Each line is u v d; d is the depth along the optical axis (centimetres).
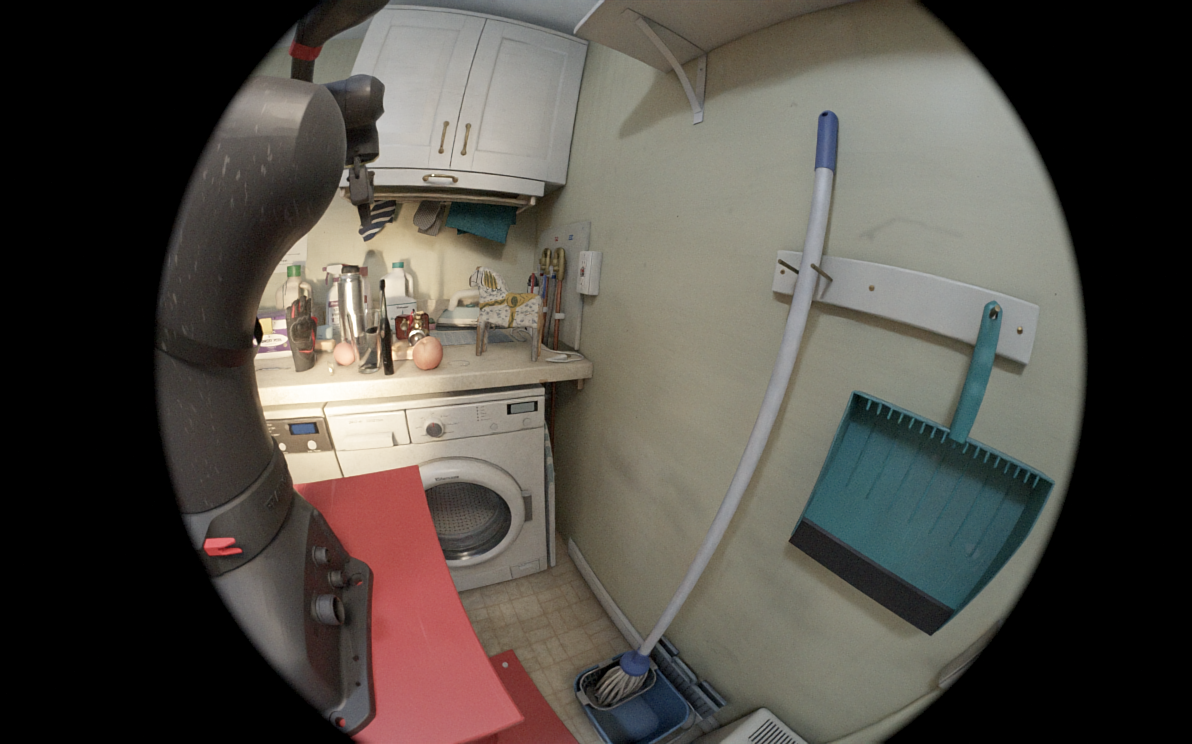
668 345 61.0
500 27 63.0
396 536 23.6
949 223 19.2
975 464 16.6
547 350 94.2
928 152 18.8
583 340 92.7
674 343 59.5
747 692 39.8
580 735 45.7
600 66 75.1
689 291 55.0
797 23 25.4
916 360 24.6
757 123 37.6
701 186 49.6
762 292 42.3
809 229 30.8
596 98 78.4
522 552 98.3
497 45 66.0
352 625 12.5
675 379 59.8
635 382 71.3
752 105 37.4
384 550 21.4
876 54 18.6
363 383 55.6
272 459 12.1
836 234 31.5
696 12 30.3
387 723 6.9
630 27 36.8
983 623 10.5
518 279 130.9
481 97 72.0
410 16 45.5
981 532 13.9
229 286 7.3
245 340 9.8
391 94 56.6
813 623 32.2
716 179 46.6
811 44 25.4
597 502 92.9
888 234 25.8
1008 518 11.7
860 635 25.0
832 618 29.7
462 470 73.4
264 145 5.8
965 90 11.4
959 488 17.5
